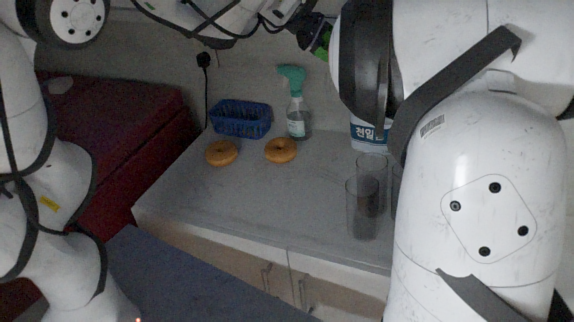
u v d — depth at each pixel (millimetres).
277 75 1378
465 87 319
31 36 538
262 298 952
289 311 921
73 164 729
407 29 333
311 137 1399
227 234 1125
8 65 558
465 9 327
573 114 347
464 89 318
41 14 511
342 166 1275
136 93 1486
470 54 314
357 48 343
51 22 520
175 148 1503
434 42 327
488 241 285
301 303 1089
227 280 998
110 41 1579
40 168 685
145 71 1595
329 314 1147
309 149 1352
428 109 313
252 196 1219
